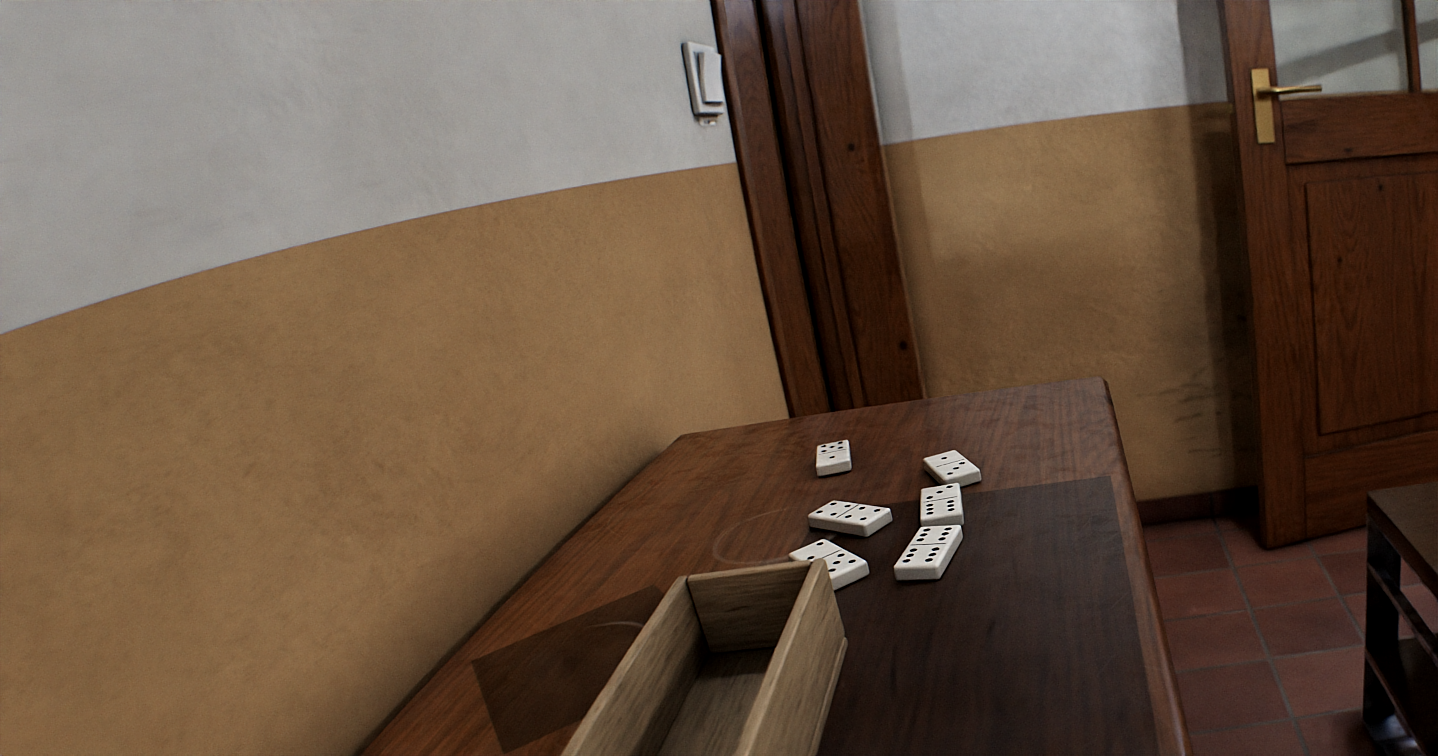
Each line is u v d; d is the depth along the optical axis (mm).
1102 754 312
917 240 2140
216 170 302
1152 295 2205
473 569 493
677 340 843
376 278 422
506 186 559
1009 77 2006
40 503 209
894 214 2099
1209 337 2247
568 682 395
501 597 519
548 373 606
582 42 669
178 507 279
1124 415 2316
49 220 212
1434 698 1322
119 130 243
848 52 1863
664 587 482
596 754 280
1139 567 440
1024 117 2042
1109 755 311
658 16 826
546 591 495
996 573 453
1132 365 2269
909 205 2109
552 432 604
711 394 917
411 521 440
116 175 244
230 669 297
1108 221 2137
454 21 489
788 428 742
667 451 731
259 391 332
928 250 2150
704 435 760
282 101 342
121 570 245
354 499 395
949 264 2164
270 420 339
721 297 969
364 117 408
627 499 630
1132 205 2124
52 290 216
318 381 374
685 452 720
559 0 628
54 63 204
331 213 384
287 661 332
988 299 2198
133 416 257
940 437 666
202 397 296
